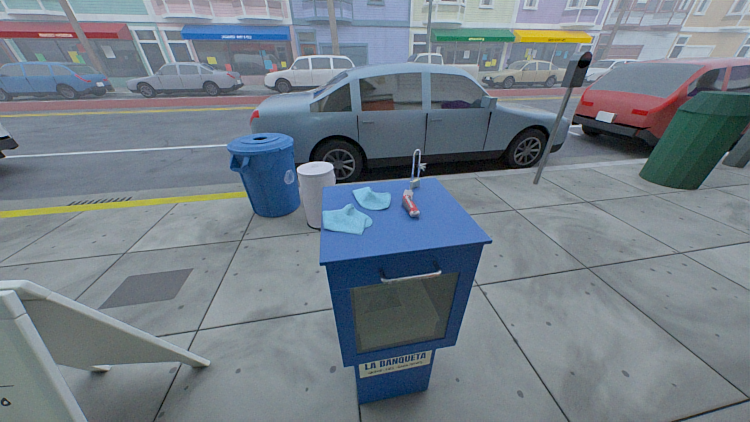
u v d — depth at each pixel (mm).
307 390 1192
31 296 645
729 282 1758
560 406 1135
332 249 570
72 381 1230
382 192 815
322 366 1286
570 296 1659
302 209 2644
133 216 2538
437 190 826
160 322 1506
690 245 2108
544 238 2199
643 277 1801
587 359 1310
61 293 1698
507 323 1491
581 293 1680
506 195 2899
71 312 728
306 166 2146
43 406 691
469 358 1317
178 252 2057
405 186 853
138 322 1507
